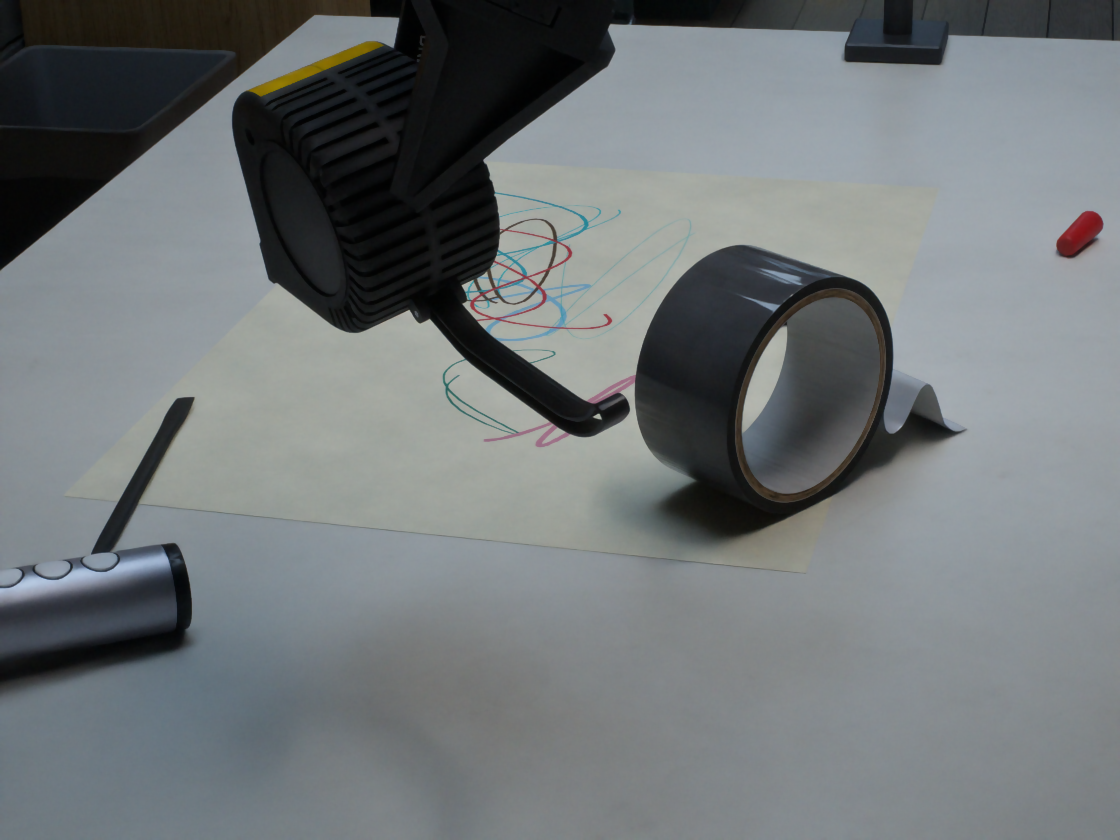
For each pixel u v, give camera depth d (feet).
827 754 2.286
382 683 2.438
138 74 8.620
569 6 1.901
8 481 2.918
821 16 13.576
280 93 2.197
